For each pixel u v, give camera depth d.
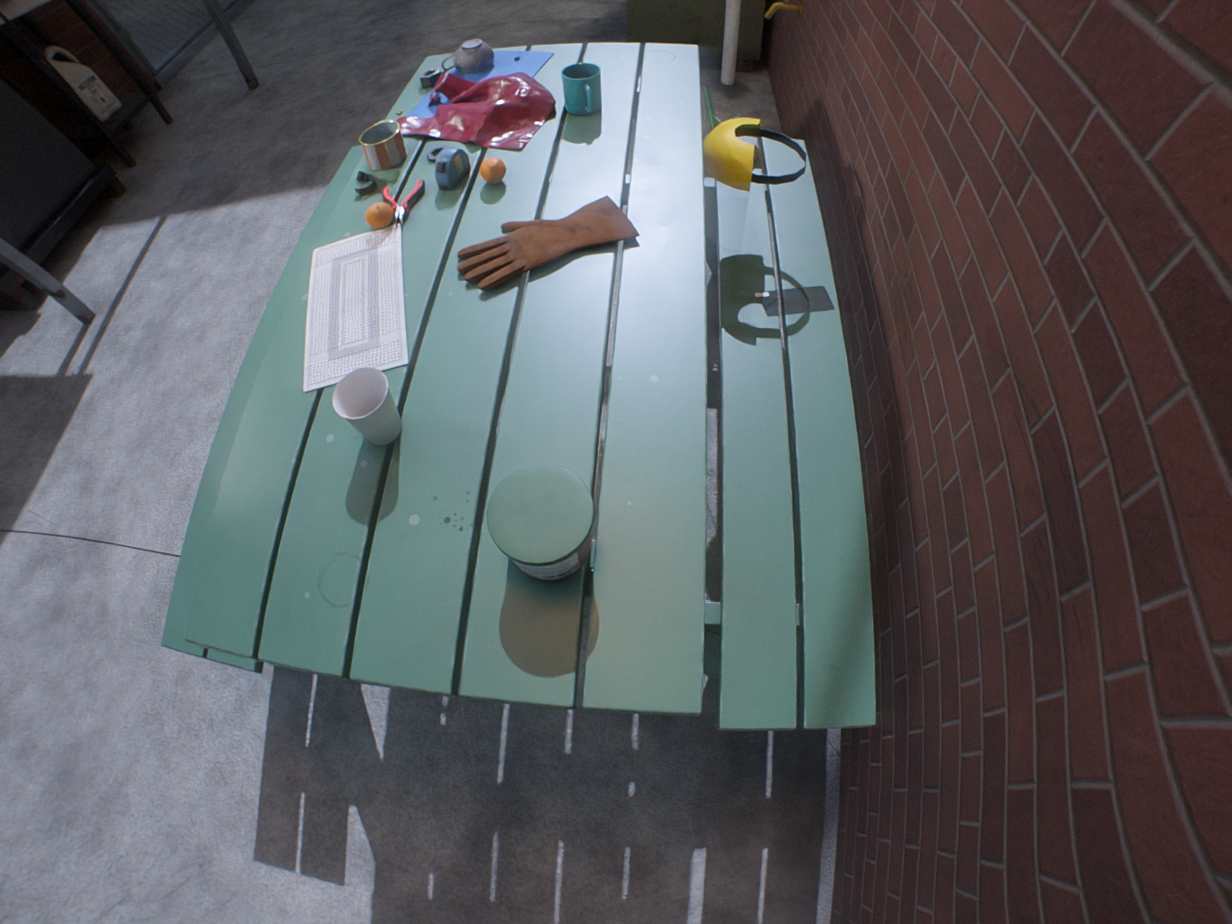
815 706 0.960
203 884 1.116
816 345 1.282
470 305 0.966
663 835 1.230
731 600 1.045
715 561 1.522
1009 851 0.552
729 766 1.301
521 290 0.999
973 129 0.739
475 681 0.710
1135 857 0.384
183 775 1.233
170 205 2.307
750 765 1.300
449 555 0.782
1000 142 0.667
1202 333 0.360
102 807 1.186
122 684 1.332
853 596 1.043
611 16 2.890
